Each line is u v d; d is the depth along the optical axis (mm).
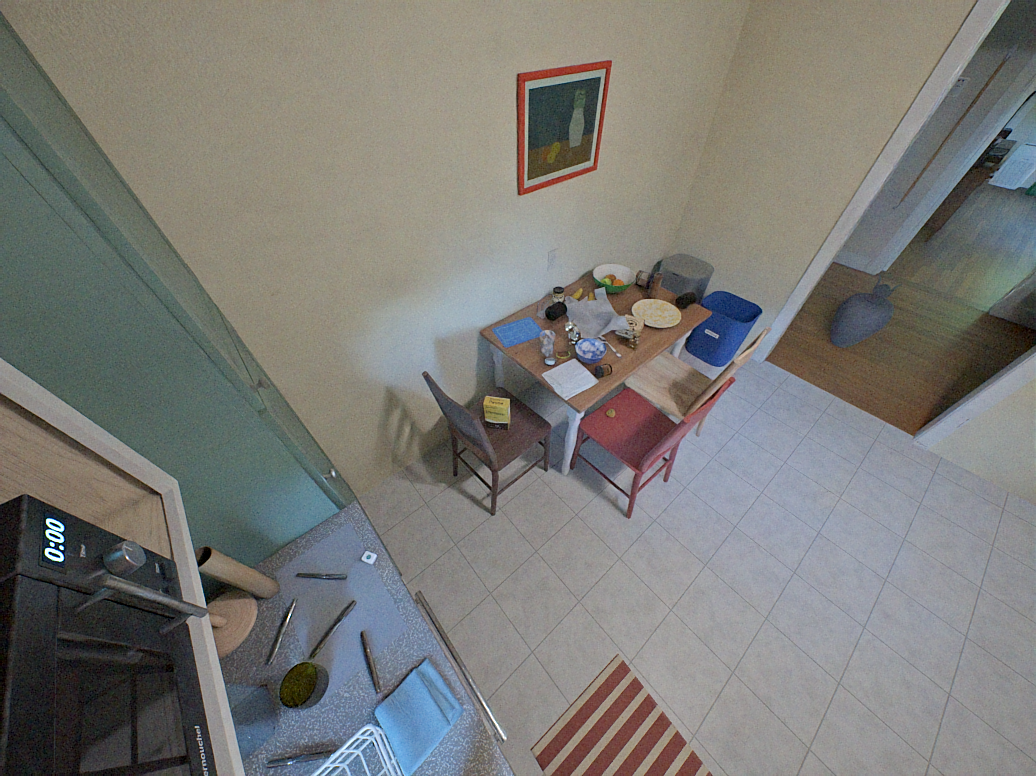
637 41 1607
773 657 1588
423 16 1068
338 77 1021
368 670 854
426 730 771
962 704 1475
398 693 813
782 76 1974
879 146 1830
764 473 2190
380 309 1521
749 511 2032
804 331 3086
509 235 1753
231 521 883
